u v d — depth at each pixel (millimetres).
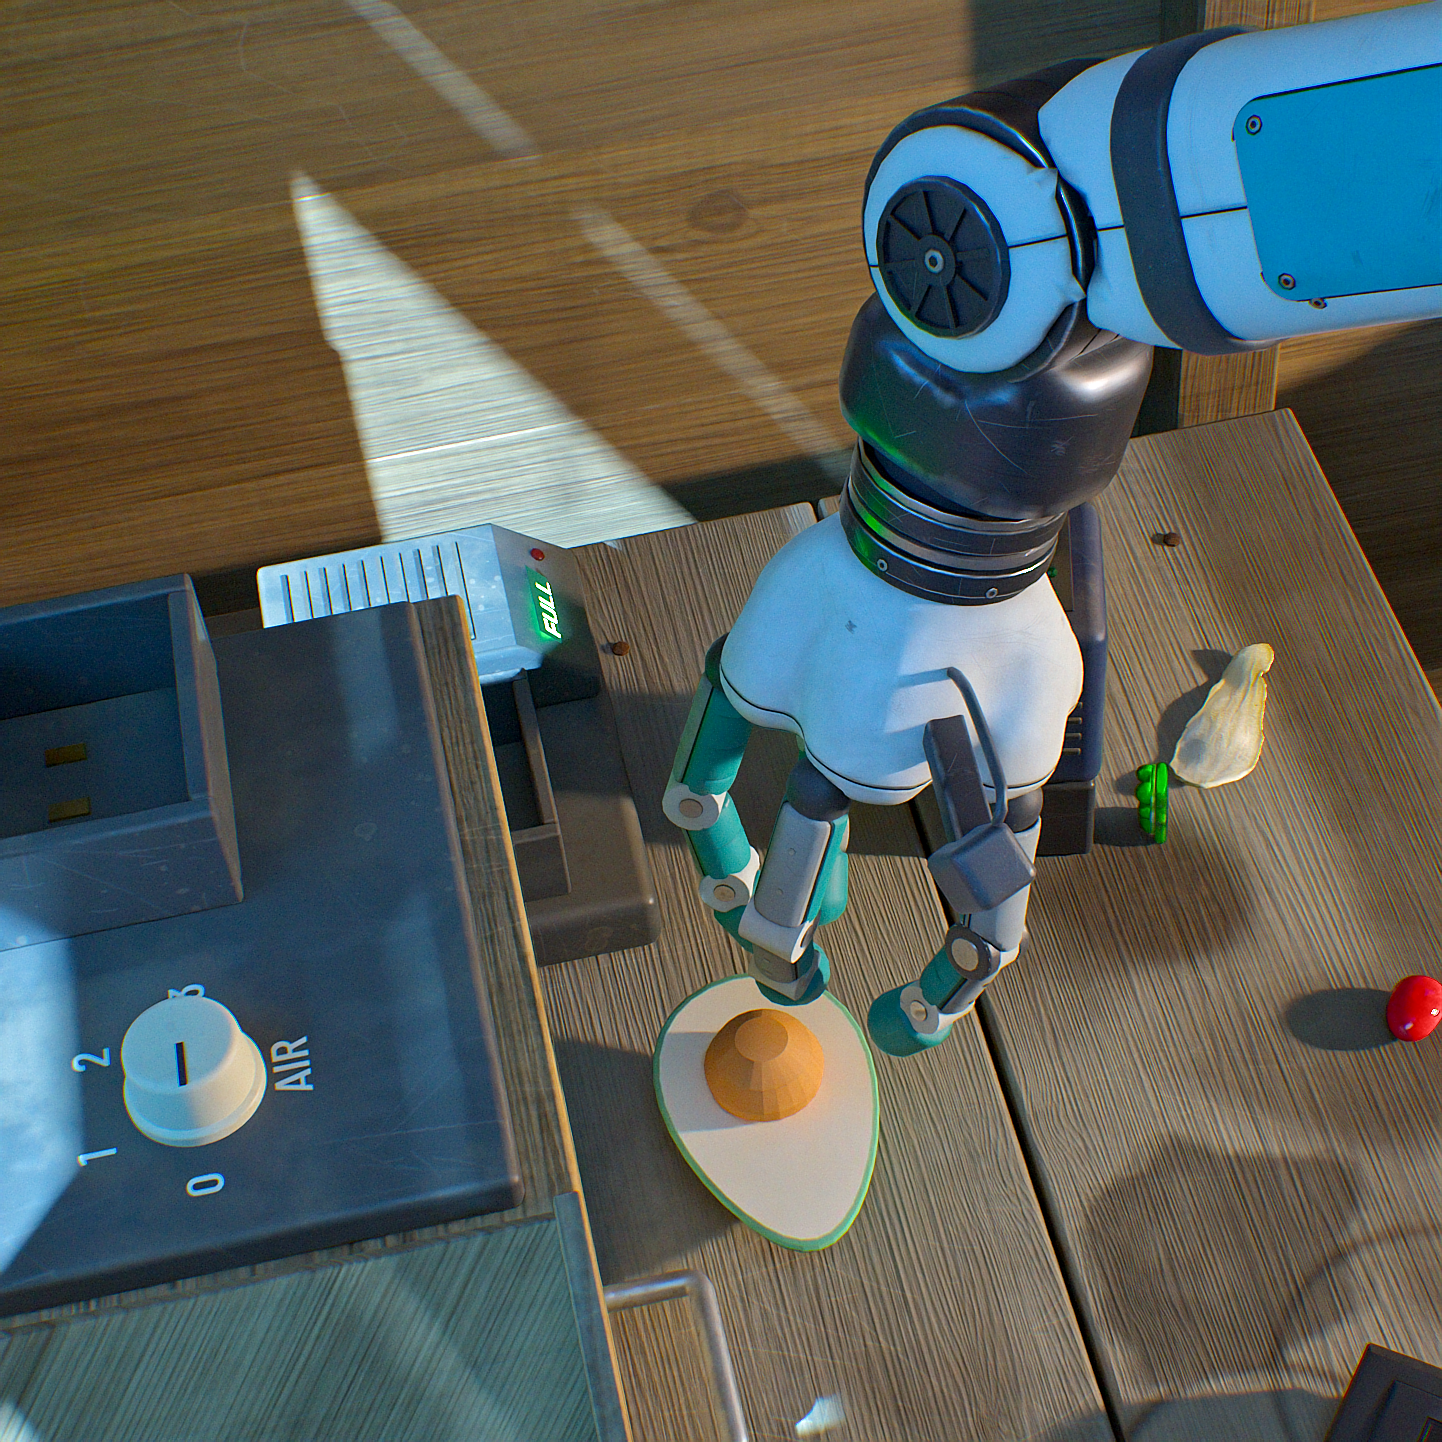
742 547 1126
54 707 708
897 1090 954
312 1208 609
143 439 1136
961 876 714
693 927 1004
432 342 1129
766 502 1234
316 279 1095
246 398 1131
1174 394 1174
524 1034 650
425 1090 627
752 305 1149
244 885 669
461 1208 613
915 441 729
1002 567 752
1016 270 679
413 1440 568
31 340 1088
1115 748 1046
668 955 997
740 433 1200
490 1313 567
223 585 1204
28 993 652
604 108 1063
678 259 1124
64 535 1164
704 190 1101
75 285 1073
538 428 1175
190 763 650
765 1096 902
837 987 983
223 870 654
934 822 1029
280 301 1099
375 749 694
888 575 760
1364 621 1079
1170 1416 870
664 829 1034
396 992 645
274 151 1047
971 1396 878
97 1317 559
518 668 1004
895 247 700
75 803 688
